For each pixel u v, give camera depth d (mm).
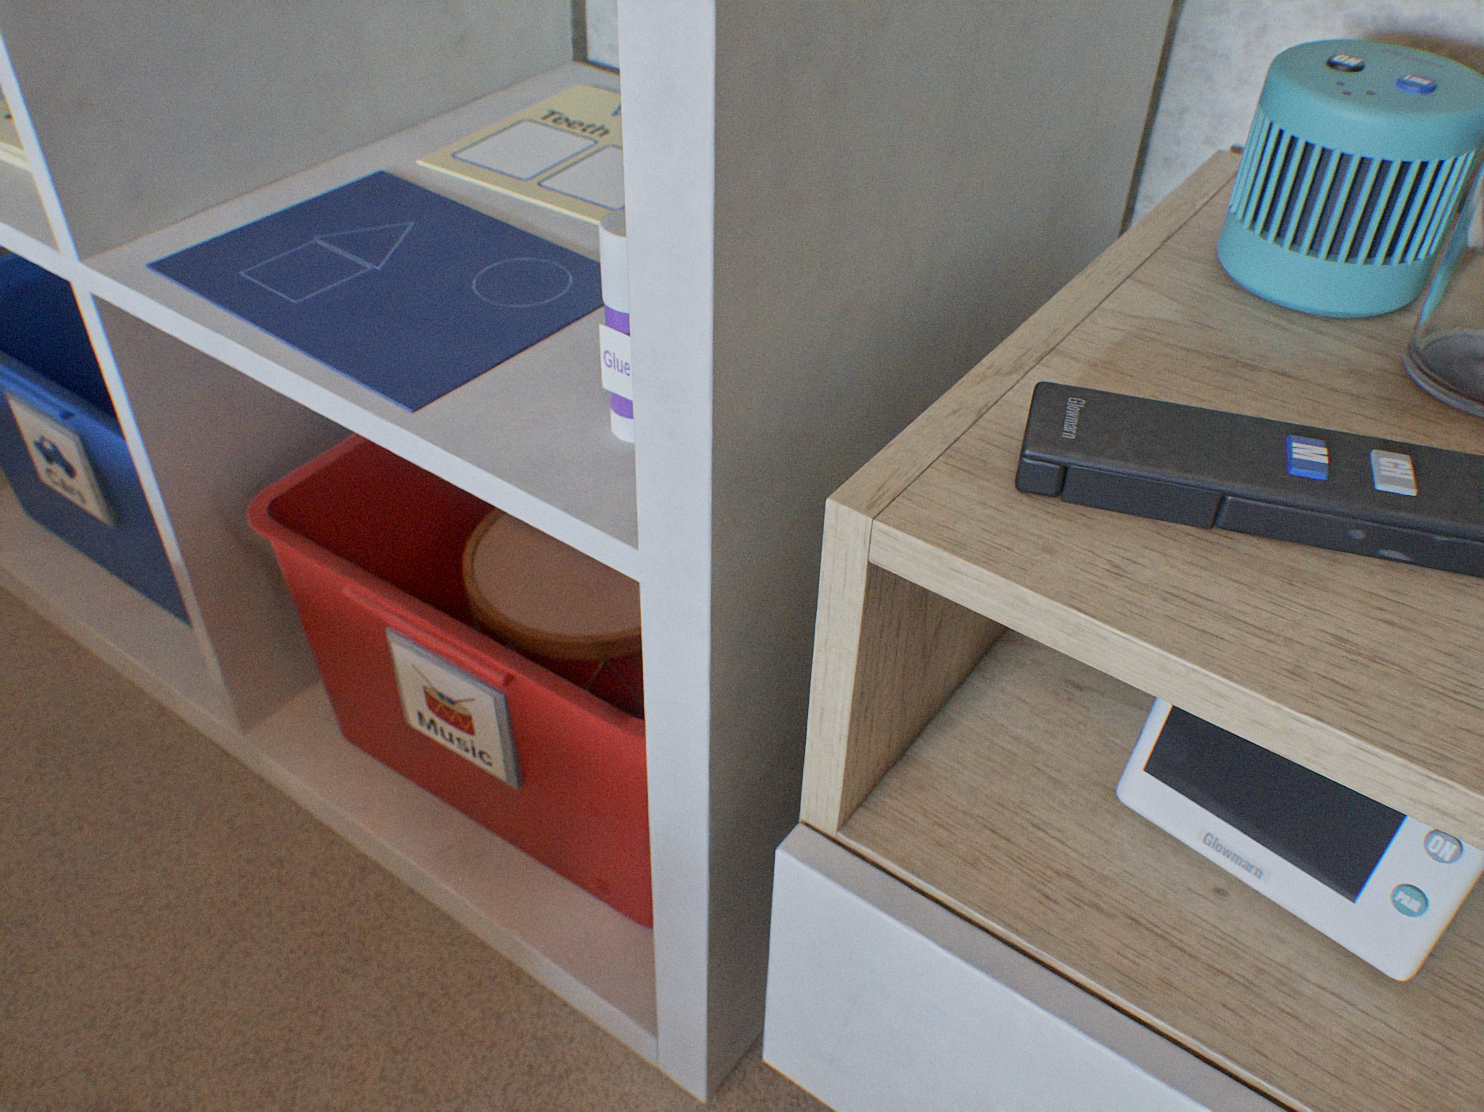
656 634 503
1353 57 499
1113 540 407
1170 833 515
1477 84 486
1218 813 495
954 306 550
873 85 418
